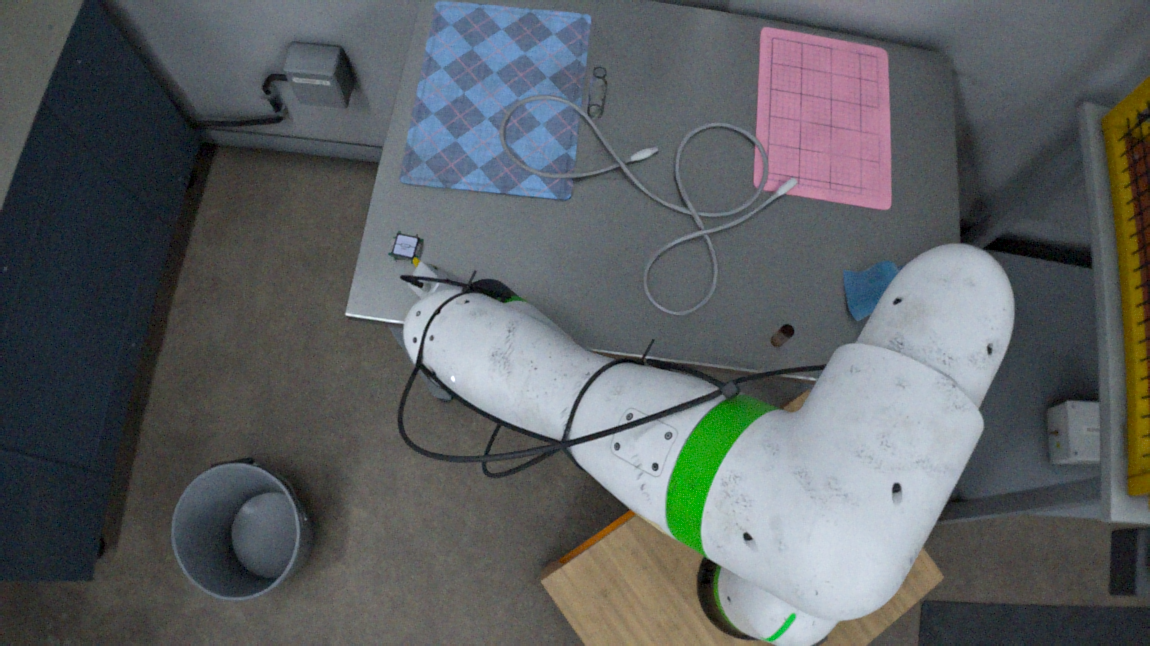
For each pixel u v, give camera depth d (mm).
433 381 826
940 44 1338
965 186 1798
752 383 1782
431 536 1833
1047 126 1506
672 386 630
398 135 1237
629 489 617
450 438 1900
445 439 1899
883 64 1311
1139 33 1184
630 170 1235
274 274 1998
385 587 1794
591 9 1319
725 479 554
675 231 1209
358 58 1645
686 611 1087
